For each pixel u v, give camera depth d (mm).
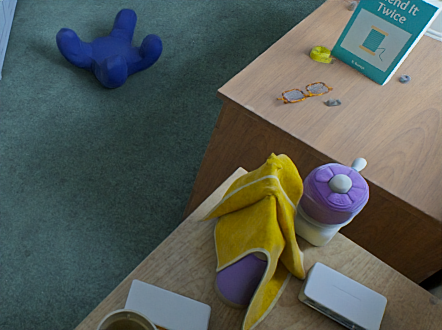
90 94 2187
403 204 954
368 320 713
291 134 1057
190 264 797
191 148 1983
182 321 713
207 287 773
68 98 2171
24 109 2127
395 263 1069
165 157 1953
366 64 1154
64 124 2070
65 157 1955
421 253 1005
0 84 2229
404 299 763
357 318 715
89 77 2259
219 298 760
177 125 2064
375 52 1123
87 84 2228
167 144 1997
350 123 1074
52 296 1586
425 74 1171
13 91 2200
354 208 724
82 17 2552
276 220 705
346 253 811
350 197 728
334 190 737
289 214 738
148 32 2469
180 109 2124
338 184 727
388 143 1038
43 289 1601
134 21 2254
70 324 1528
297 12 2560
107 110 2122
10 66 2308
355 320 713
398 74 1172
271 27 2484
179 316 718
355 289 742
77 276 1629
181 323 712
